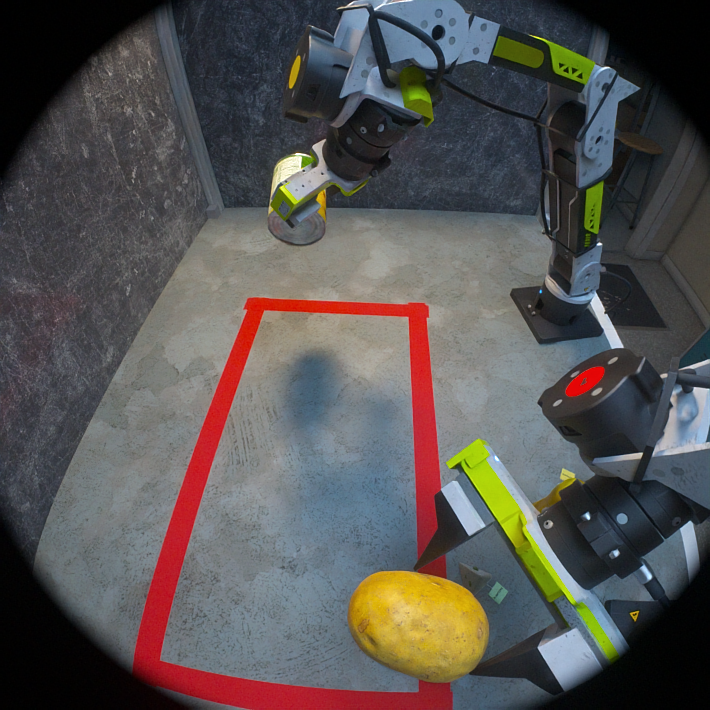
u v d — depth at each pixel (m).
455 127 0.773
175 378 0.603
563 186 0.448
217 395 0.581
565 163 0.413
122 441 0.526
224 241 0.863
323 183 0.348
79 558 0.413
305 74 0.238
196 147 0.812
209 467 0.503
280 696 0.331
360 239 0.861
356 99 0.263
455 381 0.596
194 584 0.405
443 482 0.489
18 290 0.402
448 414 0.556
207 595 0.398
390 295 0.732
